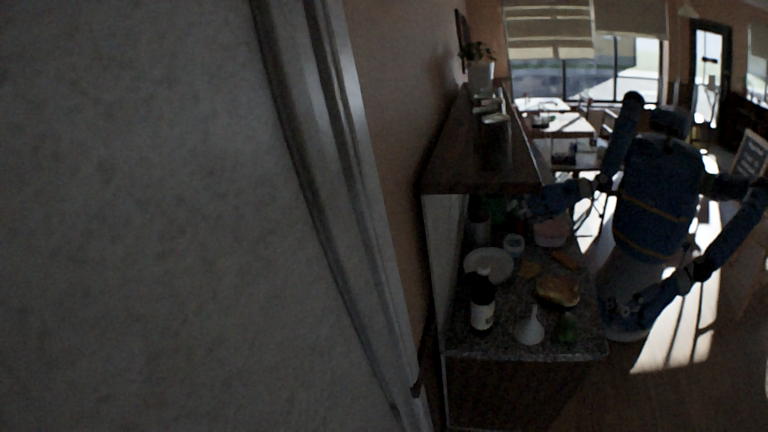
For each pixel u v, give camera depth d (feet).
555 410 2.903
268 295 0.741
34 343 0.190
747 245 4.776
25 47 0.170
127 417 0.309
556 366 2.403
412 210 2.002
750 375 2.220
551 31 11.645
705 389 2.739
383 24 1.492
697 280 1.694
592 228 7.809
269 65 0.729
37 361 0.185
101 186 0.342
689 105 10.511
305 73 0.818
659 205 3.500
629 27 10.003
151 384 0.382
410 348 1.745
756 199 1.430
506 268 3.309
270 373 0.713
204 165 0.558
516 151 2.025
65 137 0.273
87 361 0.274
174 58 0.458
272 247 0.768
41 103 0.223
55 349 0.224
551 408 2.891
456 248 3.553
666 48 9.777
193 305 0.514
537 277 3.171
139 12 0.358
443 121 3.385
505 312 2.860
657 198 3.510
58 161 0.264
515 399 2.930
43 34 0.194
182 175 0.506
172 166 0.482
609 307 2.171
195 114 0.527
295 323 0.845
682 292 1.744
